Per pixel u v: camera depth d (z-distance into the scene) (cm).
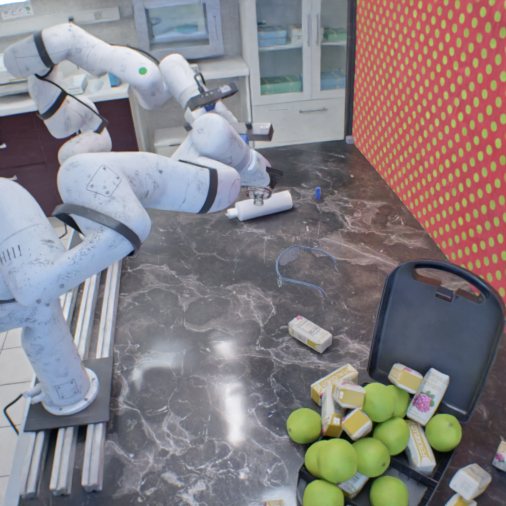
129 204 60.0
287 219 159.2
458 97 118.8
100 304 128.7
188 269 139.7
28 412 95.8
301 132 328.4
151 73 105.8
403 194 163.6
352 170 186.4
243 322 120.9
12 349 233.2
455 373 89.5
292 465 88.6
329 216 159.6
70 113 129.1
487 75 104.8
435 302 86.7
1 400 207.0
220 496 84.0
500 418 93.7
